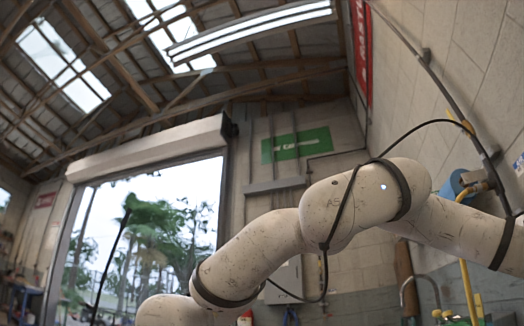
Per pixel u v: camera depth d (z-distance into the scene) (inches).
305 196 11.78
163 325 10.62
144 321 10.76
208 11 110.01
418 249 52.27
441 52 27.37
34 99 153.43
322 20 53.53
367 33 56.61
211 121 124.24
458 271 31.09
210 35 56.82
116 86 183.22
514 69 14.39
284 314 76.74
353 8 64.93
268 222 14.04
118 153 139.71
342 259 81.49
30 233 157.96
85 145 143.64
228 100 163.00
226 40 58.16
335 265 81.13
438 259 39.86
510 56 14.39
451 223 11.37
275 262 13.09
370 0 48.60
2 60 115.09
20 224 174.57
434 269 41.92
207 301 11.73
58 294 119.77
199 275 12.63
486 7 15.08
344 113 117.38
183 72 154.40
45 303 108.57
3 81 126.46
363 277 75.45
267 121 130.85
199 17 114.14
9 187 172.73
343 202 10.57
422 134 42.08
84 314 211.84
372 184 11.08
